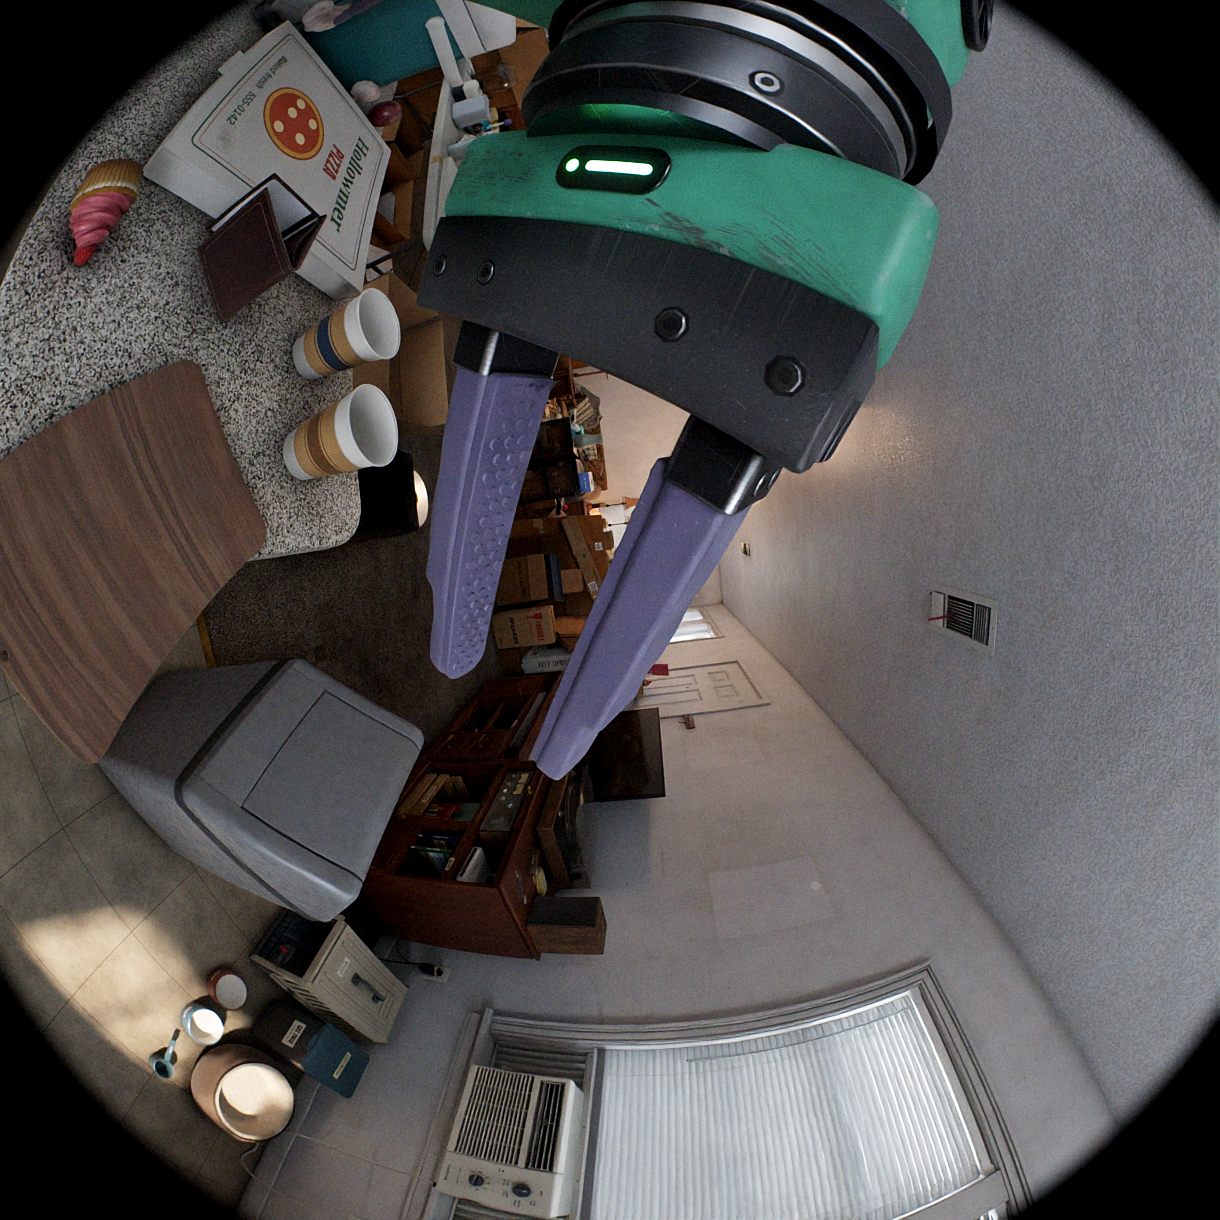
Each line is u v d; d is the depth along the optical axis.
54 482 0.072
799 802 1.881
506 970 1.115
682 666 4.088
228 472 0.247
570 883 1.388
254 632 1.011
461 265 0.053
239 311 0.218
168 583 0.187
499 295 0.052
